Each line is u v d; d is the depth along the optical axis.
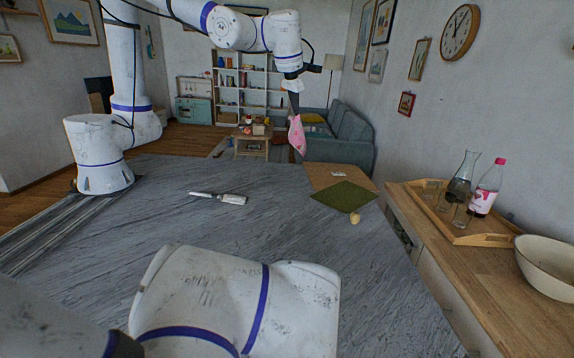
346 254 0.829
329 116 4.367
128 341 0.170
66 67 2.844
